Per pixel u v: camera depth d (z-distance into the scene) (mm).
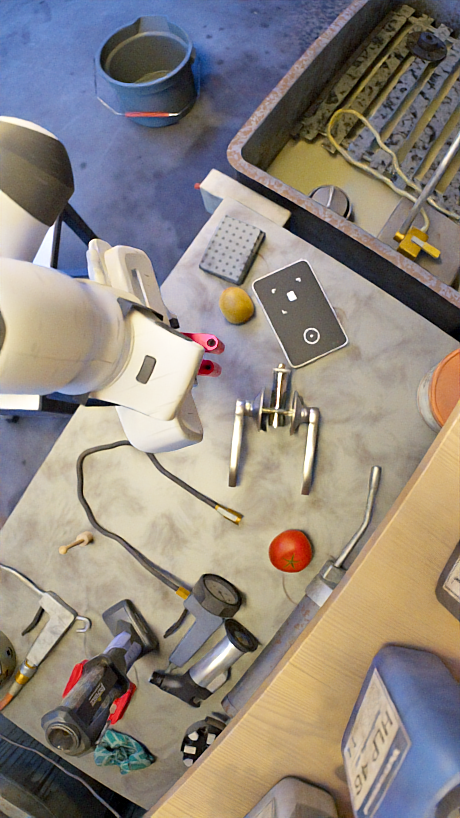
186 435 471
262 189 911
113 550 840
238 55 1810
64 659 835
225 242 834
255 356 841
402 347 822
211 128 1795
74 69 1867
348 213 977
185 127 1804
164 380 399
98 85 1850
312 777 391
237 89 1798
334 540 812
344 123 1014
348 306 834
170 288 861
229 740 400
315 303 819
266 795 378
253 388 838
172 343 395
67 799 880
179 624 795
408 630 394
